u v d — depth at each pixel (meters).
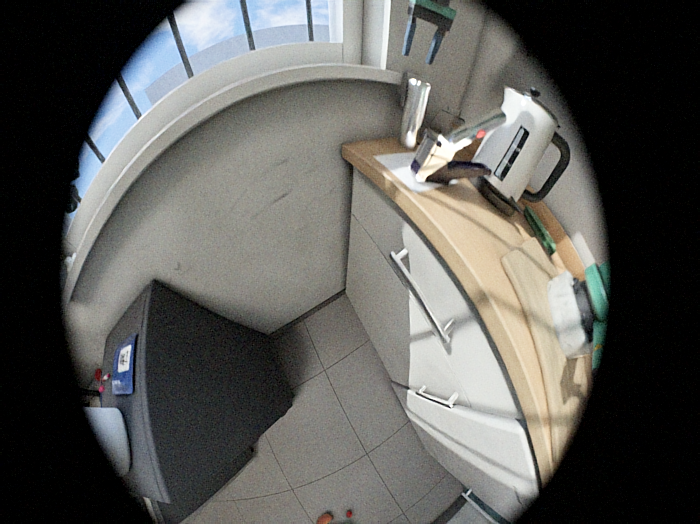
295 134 0.225
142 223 0.131
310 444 0.659
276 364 0.786
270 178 0.266
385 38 0.118
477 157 0.198
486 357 0.150
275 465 0.577
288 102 0.173
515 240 0.158
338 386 0.822
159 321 0.191
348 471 0.570
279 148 0.230
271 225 0.356
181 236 0.213
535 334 0.081
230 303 0.469
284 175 0.279
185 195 0.174
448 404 0.226
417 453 0.576
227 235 0.295
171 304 0.246
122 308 0.154
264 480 0.514
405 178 0.213
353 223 0.456
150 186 0.113
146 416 0.079
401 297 0.362
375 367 0.861
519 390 0.078
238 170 0.215
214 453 0.164
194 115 0.094
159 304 0.205
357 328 0.977
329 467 0.587
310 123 0.221
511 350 0.095
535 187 0.174
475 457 0.166
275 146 0.223
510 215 0.186
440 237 0.169
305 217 0.402
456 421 0.242
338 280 0.862
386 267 0.378
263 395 0.499
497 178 0.167
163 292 0.227
